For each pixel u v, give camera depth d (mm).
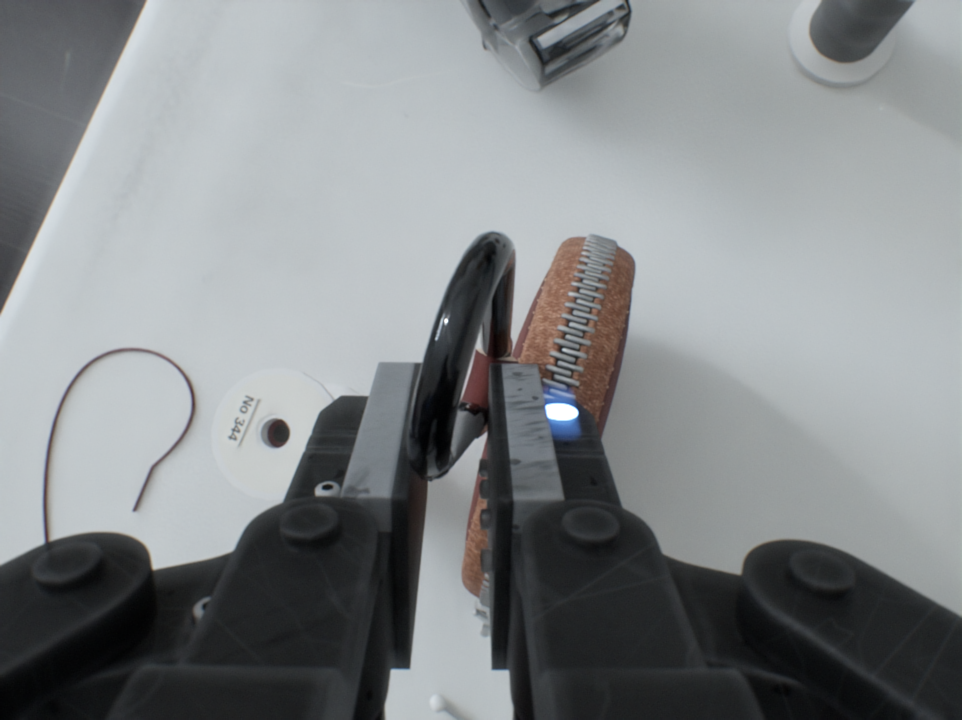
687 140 222
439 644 208
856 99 220
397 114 229
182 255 228
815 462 208
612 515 68
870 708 54
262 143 231
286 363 222
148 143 234
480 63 229
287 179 229
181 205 230
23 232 1031
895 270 213
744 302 215
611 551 66
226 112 233
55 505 221
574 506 72
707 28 226
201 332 225
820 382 210
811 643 57
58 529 220
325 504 71
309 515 67
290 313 224
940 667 54
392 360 220
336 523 66
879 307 212
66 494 221
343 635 56
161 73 236
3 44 1071
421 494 99
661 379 214
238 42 236
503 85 228
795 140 220
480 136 226
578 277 131
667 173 221
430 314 221
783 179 218
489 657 207
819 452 208
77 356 226
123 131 235
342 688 50
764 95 222
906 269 213
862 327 211
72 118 1048
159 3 240
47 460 222
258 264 226
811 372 211
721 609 67
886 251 214
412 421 72
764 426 210
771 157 220
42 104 1054
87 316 228
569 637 56
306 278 225
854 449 207
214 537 217
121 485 220
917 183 216
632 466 211
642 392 213
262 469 171
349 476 78
